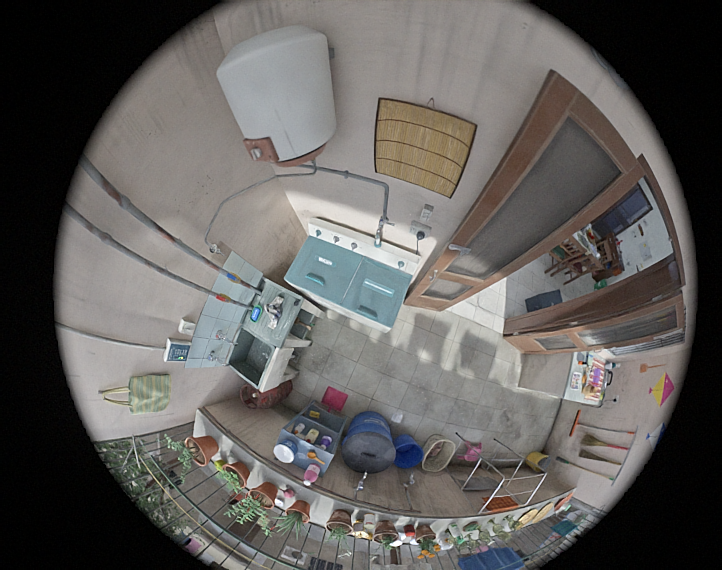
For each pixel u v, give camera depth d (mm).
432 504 776
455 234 704
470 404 1719
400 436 1588
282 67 184
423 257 1245
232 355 1133
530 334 1462
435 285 1315
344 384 1789
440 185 659
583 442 799
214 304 879
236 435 839
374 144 559
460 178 555
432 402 1739
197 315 761
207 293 759
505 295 2098
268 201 1027
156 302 472
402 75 309
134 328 345
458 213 757
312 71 234
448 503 785
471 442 1567
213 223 698
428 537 451
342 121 530
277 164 498
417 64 261
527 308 2033
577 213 356
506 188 413
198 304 754
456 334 1957
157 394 428
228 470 584
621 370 772
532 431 1530
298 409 1683
